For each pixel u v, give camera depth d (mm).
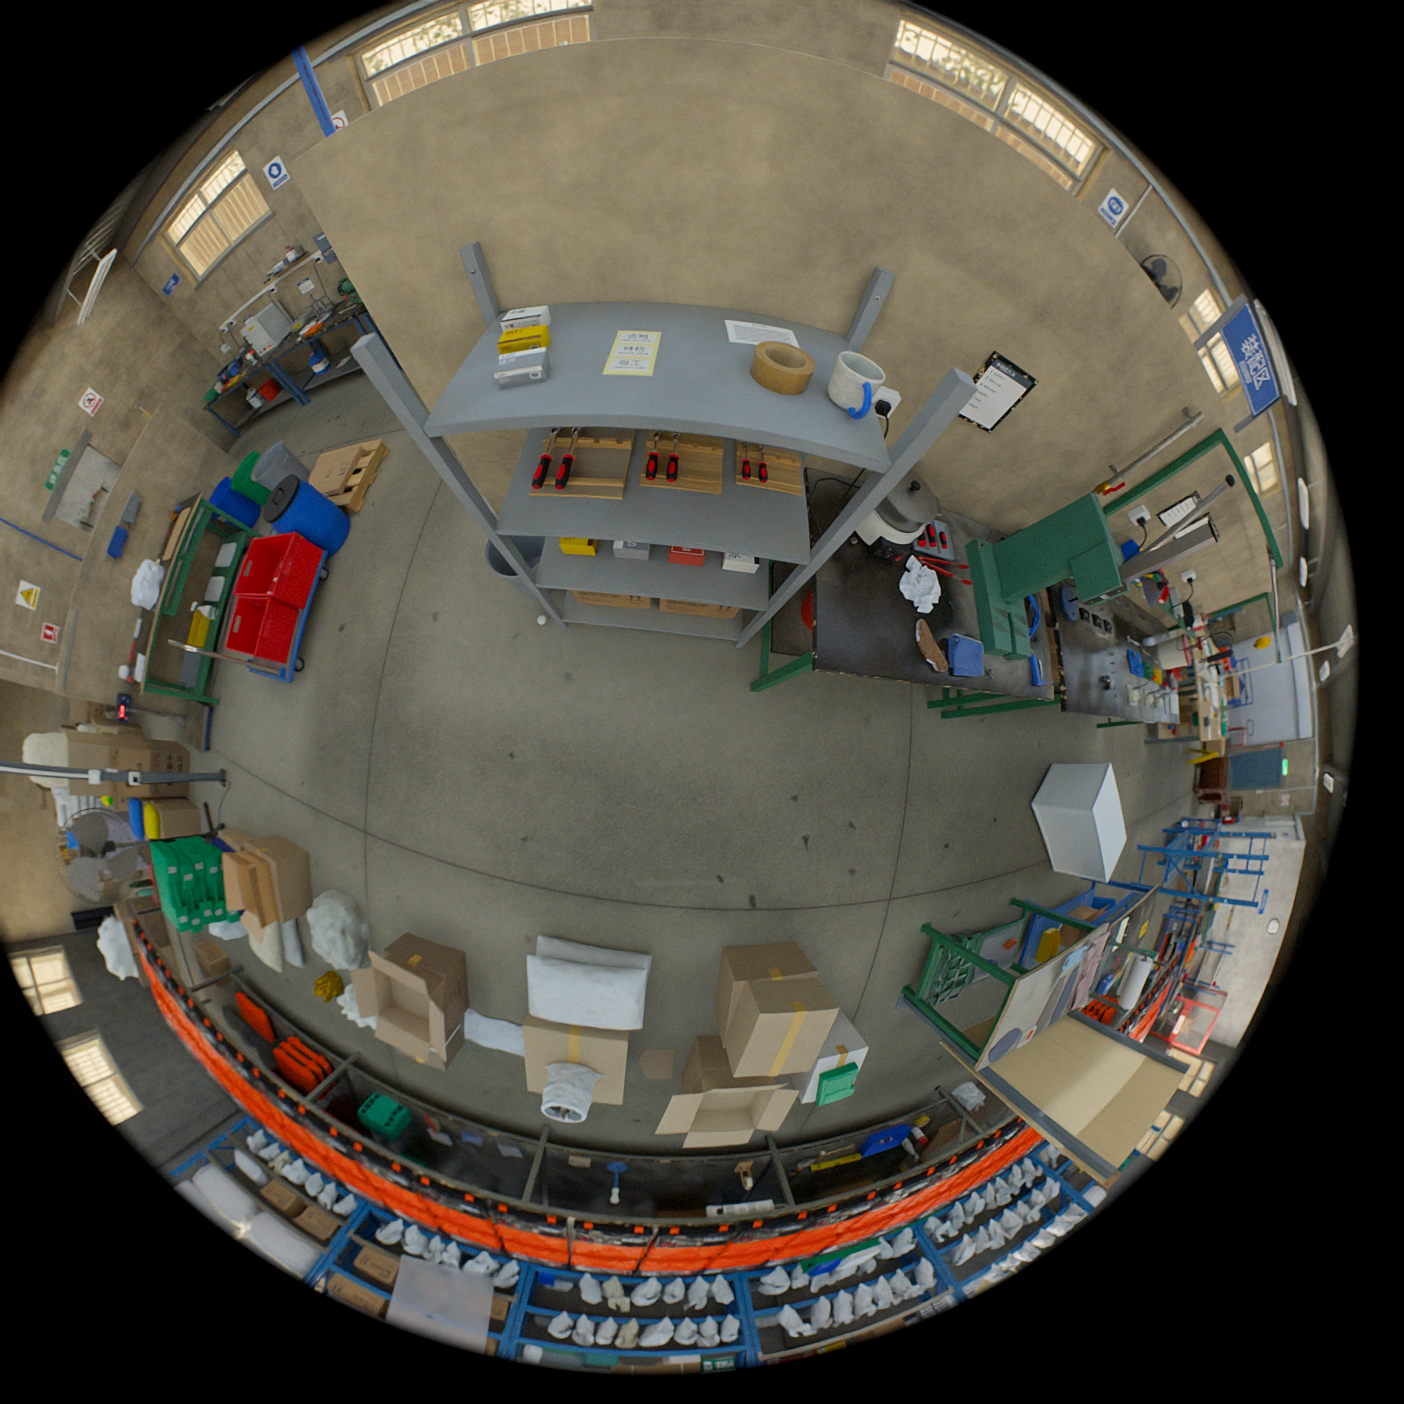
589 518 861
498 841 1554
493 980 1385
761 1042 883
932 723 1656
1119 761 1529
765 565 1235
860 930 1436
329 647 1750
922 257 294
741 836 1563
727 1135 810
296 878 1326
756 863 1535
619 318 545
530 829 1569
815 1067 958
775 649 1556
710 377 499
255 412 2191
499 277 481
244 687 1694
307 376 2242
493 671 1719
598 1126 1119
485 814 1580
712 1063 1101
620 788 1612
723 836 1564
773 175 235
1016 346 362
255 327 1243
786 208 298
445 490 1951
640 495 875
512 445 1086
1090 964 561
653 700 1692
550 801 1598
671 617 1624
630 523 858
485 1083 1184
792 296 495
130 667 910
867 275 388
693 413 478
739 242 395
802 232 341
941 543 985
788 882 1511
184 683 1470
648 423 492
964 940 1224
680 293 537
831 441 472
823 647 919
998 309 308
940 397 319
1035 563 725
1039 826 1488
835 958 1406
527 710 1682
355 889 1459
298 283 1224
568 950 1340
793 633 1571
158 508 1001
